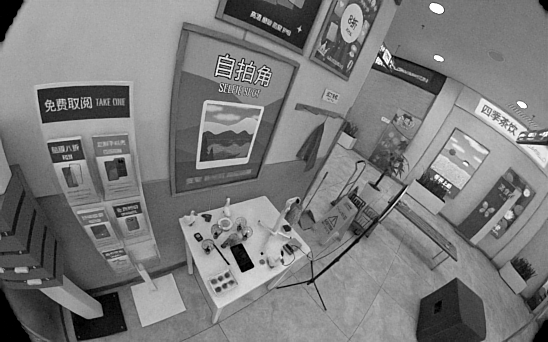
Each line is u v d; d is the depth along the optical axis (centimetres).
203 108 61.9
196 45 46.3
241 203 107.6
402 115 431.9
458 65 248.8
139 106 46.5
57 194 36.8
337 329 111.9
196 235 76.7
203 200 92.6
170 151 62.0
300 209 169.4
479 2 79.5
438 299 124.5
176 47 43.3
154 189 67.8
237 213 99.6
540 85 80.2
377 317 126.7
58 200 37.7
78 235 49.2
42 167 29.4
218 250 74.9
